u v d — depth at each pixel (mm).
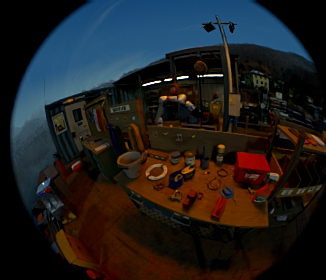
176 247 747
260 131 3409
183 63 2579
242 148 786
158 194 672
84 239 561
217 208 474
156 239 862
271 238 353
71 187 1511
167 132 1110
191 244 765
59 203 690
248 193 532
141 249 705
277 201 540
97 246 558
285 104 2588
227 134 811
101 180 1879
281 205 464
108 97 3856
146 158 1114
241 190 576
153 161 1053
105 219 1048
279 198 554
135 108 1105
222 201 467
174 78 1129
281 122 497
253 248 399
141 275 318
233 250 521
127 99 4879
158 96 6150
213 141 905
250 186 579
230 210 465
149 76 3641
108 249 583
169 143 1163
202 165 861
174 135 1084
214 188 643
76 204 1137
